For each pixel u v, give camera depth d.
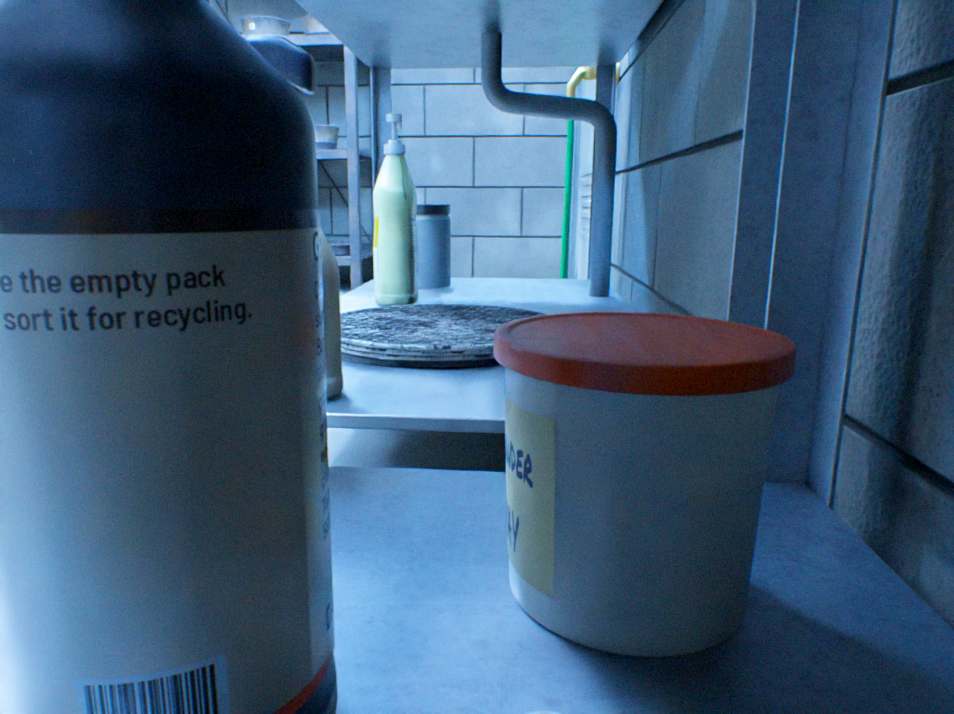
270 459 0.169
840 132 0.372
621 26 1.047
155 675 0.161
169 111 0.140
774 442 0.411
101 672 0.159
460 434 1.013
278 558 0.176
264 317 0.162
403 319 0.824
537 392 0.251
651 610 0.248
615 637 0.253
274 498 0.172
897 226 0.380
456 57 1.274
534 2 0.924
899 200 0.378
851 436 0.429
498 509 0.376
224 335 0.154
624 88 1.416
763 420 0.245
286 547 0.178
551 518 0.256
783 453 0.412
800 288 0.391
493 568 0.315
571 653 0.256
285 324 0.168
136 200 0.140
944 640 0.264
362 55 1.260
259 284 0.159
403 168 1.026
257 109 0.154
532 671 0.246
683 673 0.245
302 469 0.180
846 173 0.371
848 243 0.367
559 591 0.261
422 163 2.812
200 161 0.145
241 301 0.156
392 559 0.323
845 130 0.371
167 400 0.150
